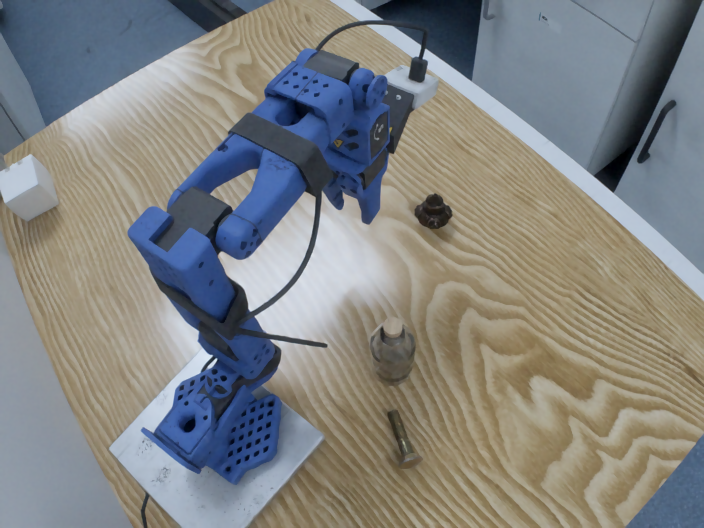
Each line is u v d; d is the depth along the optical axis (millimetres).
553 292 549
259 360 396
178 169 661
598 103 1224
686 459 1148
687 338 512
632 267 559
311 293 564
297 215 615
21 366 443
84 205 642
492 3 1328
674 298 536
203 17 1998
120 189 651
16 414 369
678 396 481
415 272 570
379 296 558
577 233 585
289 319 550
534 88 1390
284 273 577
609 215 595
